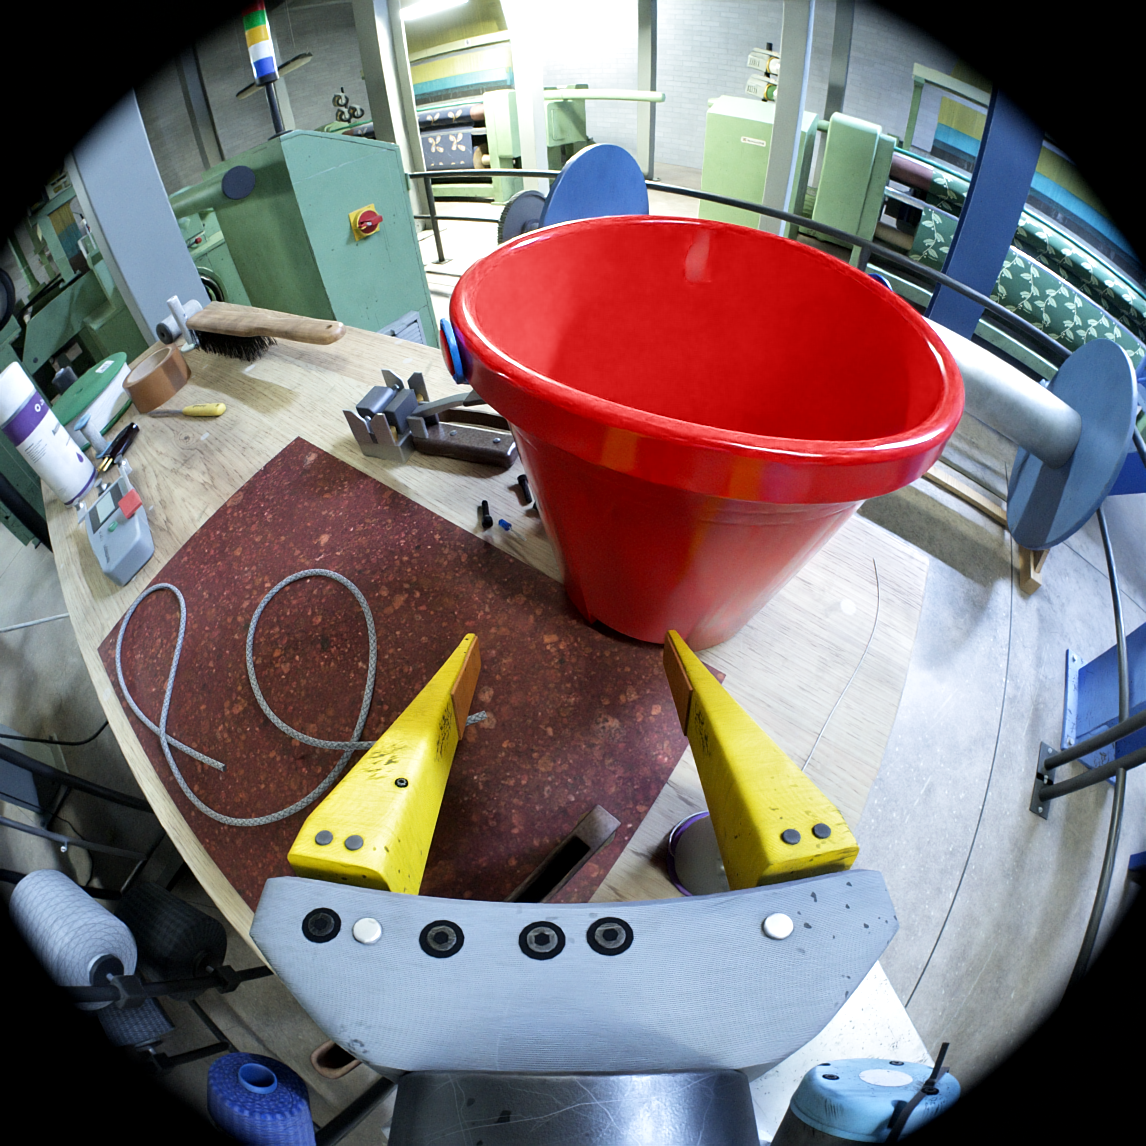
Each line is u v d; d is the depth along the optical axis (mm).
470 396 314
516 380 117
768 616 281
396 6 1392
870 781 221
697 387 278
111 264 612
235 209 970
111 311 1129
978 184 944
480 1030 52
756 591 193
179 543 336
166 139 3006
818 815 93
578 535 188
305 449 385
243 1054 216
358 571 310
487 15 2103
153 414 468
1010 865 722
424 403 351
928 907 723
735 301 229
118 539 310
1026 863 711
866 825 860
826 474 103
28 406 279
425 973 61
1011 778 848
